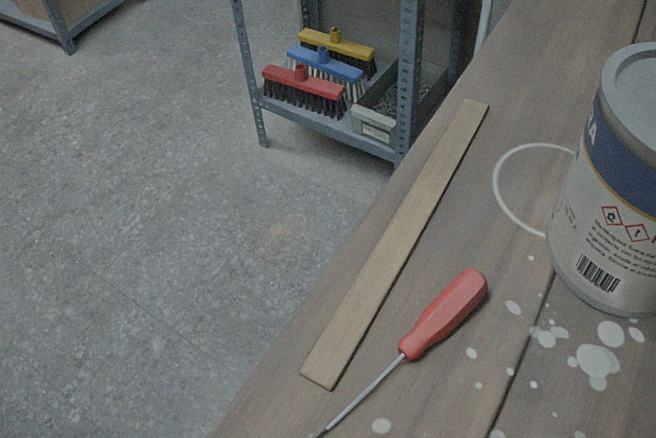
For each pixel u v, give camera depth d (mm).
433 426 290
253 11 2261
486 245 364
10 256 1508
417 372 311
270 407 304
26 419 1189
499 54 501
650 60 283
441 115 450
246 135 1760
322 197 1570
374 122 1324
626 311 316
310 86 1444
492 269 352
